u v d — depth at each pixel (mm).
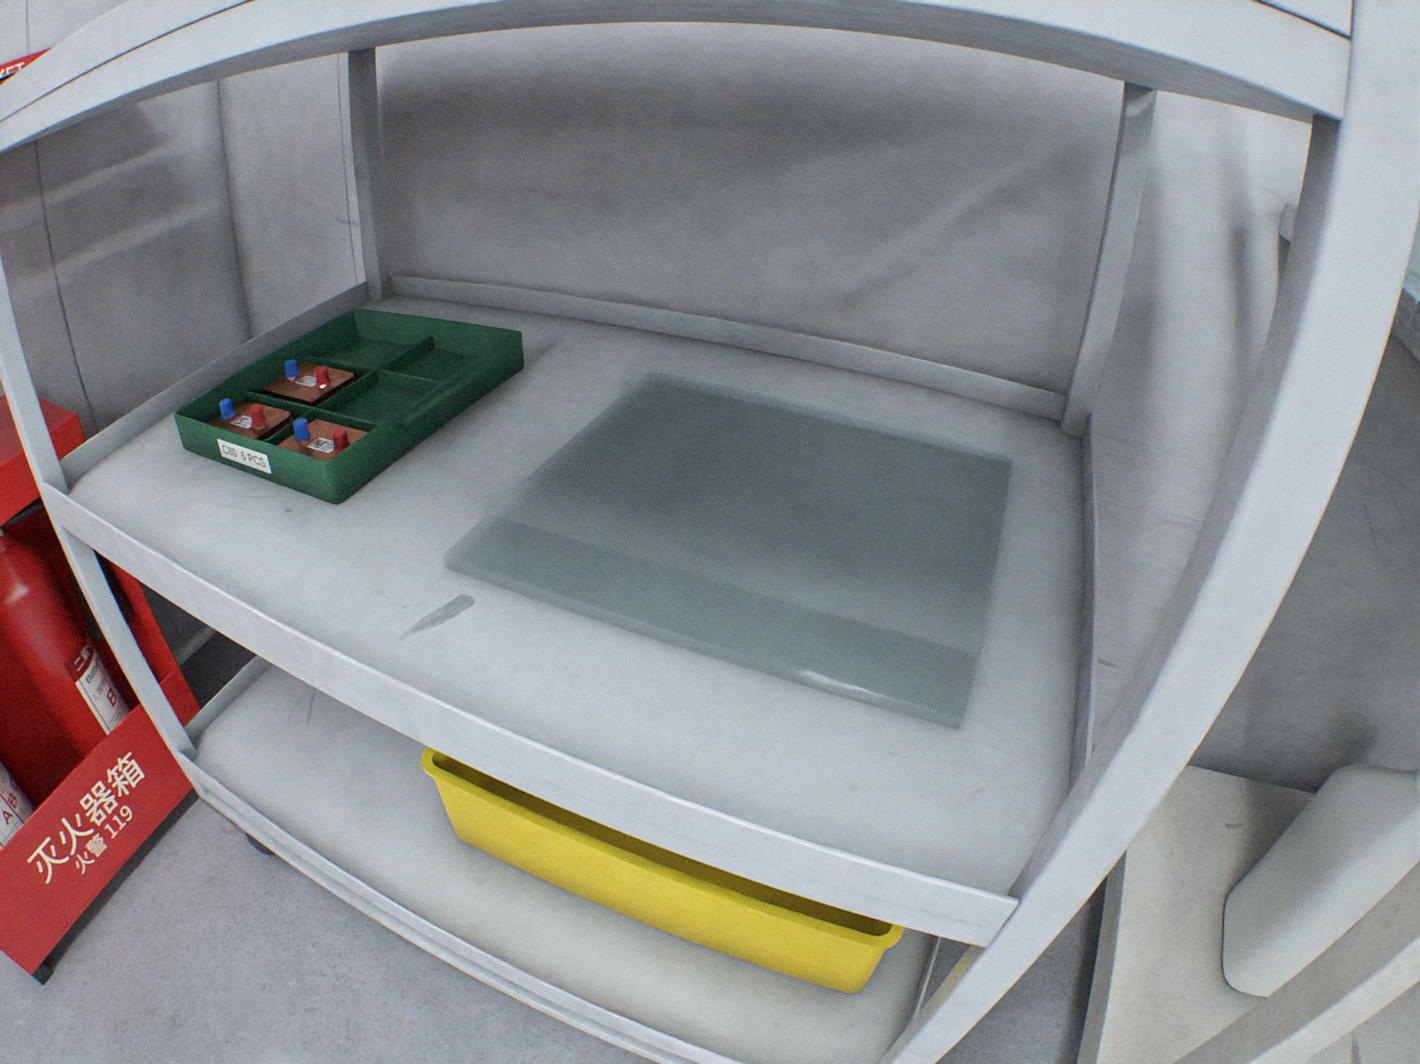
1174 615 196
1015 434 634
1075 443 628
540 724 376
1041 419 660
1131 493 722
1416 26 80
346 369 678
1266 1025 283
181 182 882
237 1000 667
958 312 703
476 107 766
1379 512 597
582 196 785
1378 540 610
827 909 643
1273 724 777
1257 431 155
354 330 754
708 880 667
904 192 660
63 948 643
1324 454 143
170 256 913
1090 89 537
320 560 470
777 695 397
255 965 711
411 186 854
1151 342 636
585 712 384
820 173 681
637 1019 556
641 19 474
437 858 670
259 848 800
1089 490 537
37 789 791
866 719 385
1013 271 659
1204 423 651
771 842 305
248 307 1090
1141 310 625
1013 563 491
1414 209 104
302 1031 656
